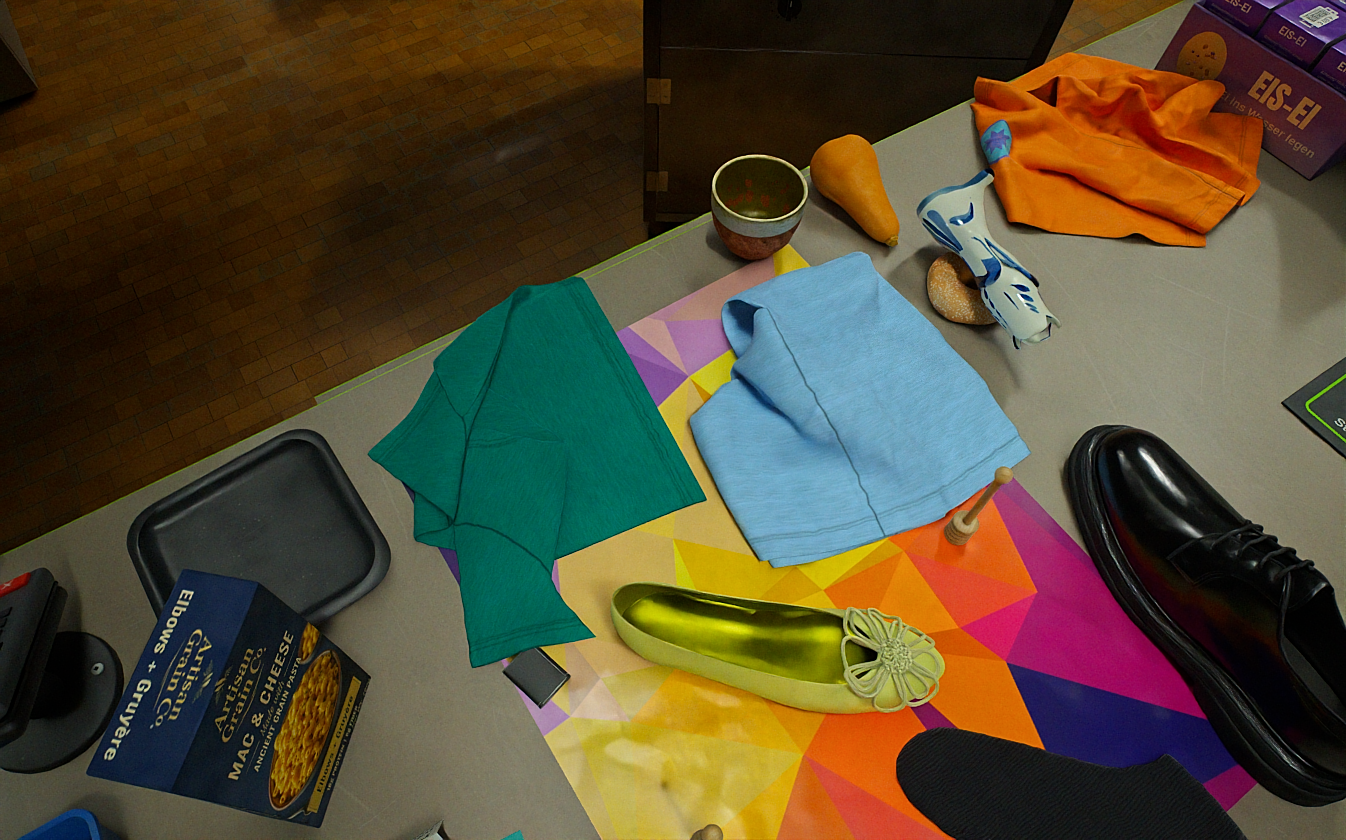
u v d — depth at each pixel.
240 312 1.987
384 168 2.234
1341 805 0.573
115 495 1.743
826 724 0.598
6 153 2.260
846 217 0.849
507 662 0.620
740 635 0.612
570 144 2.283
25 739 0.580
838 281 0.767
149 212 2.151
